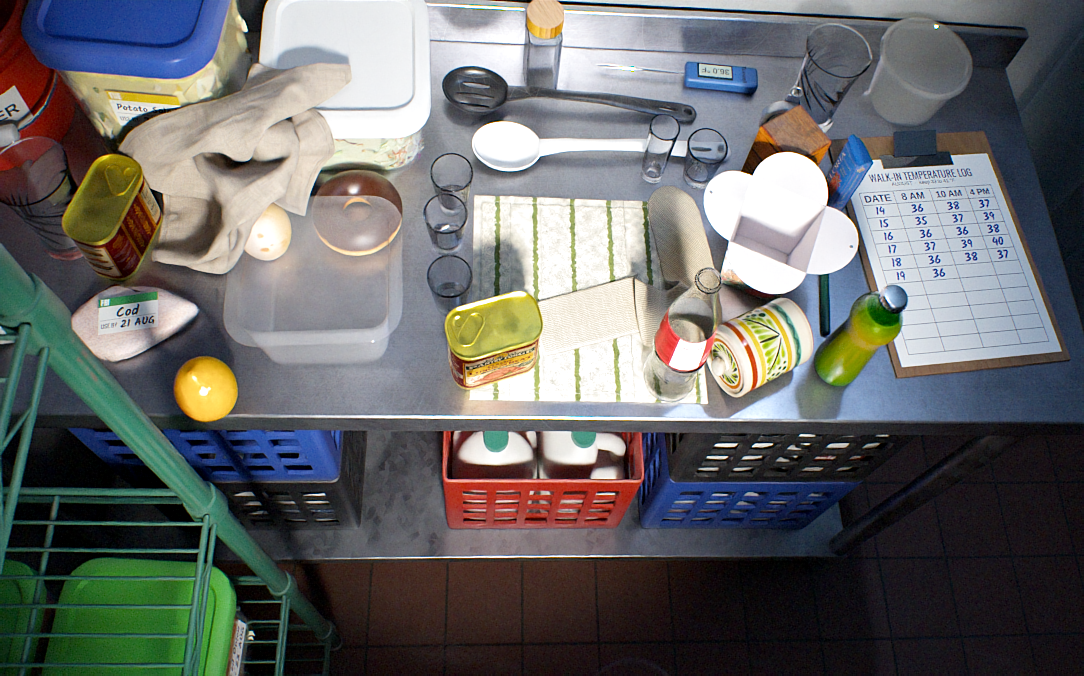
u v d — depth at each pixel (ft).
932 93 3.904
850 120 3.796
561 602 5.679
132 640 3.113
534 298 2.974
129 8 2.892
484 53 3.769
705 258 3.423
